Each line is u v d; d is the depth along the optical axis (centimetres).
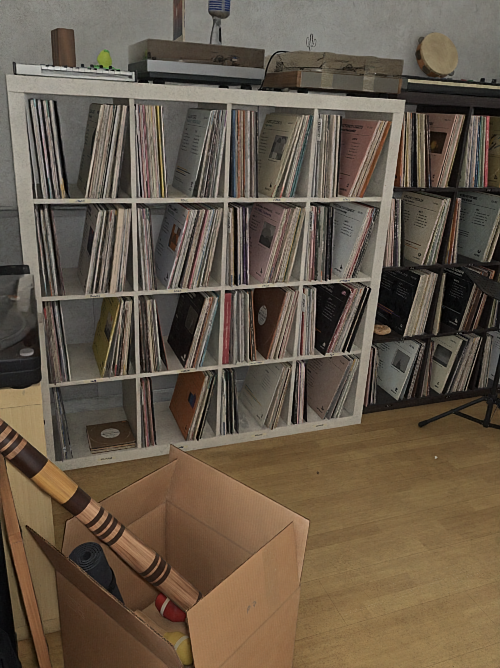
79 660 146.4
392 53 275.6
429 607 181.7
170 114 250.3
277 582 132.9
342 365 274.7
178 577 138.3
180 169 234.6
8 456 121.5
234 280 237.2
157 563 135.3
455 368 306.6
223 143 212.0
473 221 295.5
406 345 302.6
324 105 221.1
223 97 206.9
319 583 188.7
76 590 136.7
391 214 260.3
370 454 261.5
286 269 241.6
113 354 226.1
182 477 161.3
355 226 250.7
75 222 251.4
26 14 219.1
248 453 257.3
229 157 215.9
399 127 235.7
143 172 206.8
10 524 110.4
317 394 286.9
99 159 200.4
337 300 261.6
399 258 269.6
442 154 260.2
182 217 223.1
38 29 222.1
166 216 243.7
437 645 168.8
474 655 166.3
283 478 241.2
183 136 236.3
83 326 269.4
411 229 285.2
